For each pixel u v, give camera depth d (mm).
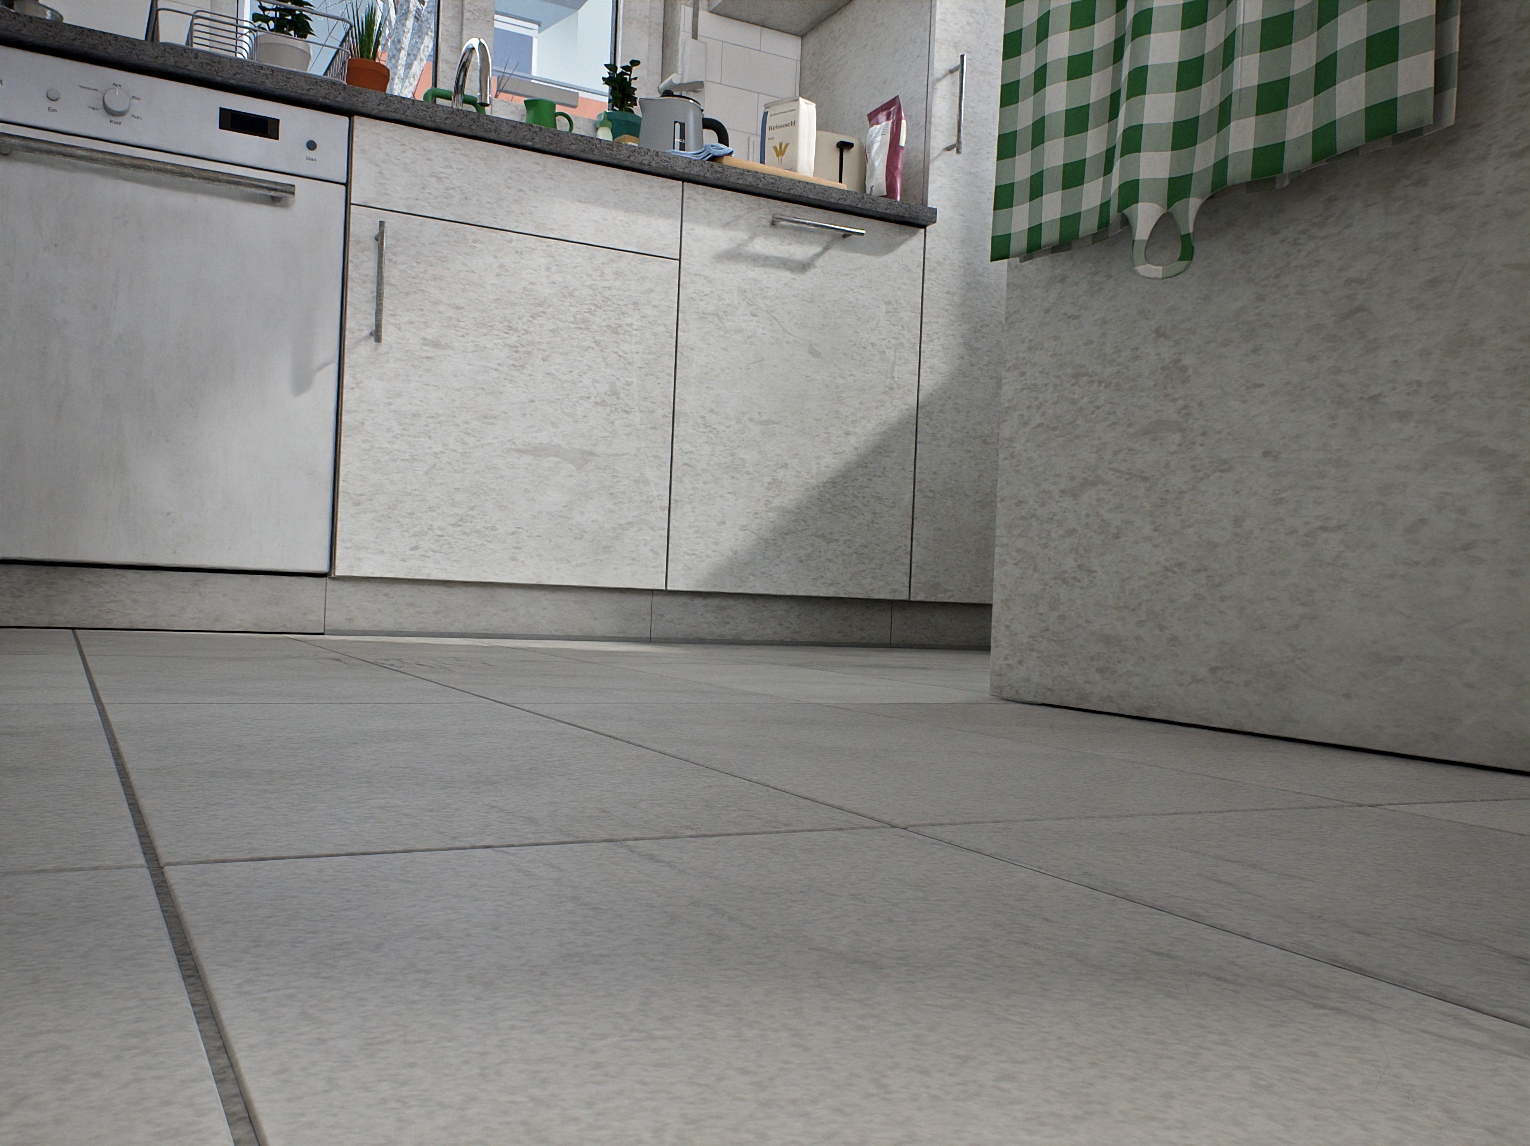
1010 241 1336
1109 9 1240
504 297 2374
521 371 2390
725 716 1093
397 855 489
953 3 2809
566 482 2430
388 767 716
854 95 3063
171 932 379
